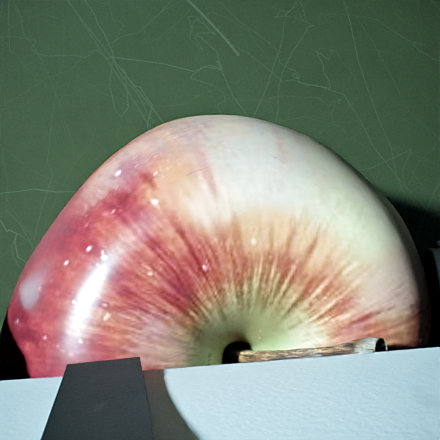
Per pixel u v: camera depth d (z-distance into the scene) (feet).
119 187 0.374
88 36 0.575
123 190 0.371
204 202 0.357
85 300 0.354
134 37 0.582
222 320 0.373
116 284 0.353
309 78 0.610
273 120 0.602
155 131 0.410
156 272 0.355
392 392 0.178
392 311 0.377
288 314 0.376
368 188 0.396
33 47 0.565
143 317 0.354
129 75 0.580
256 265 0.364
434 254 0.419
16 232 0.556
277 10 0.608
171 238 0.356
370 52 0.623
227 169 0.364
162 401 0.184
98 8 0.577
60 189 0.564
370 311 0.374
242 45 0.600
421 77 0.631
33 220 0.559
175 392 0.192
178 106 0.586
